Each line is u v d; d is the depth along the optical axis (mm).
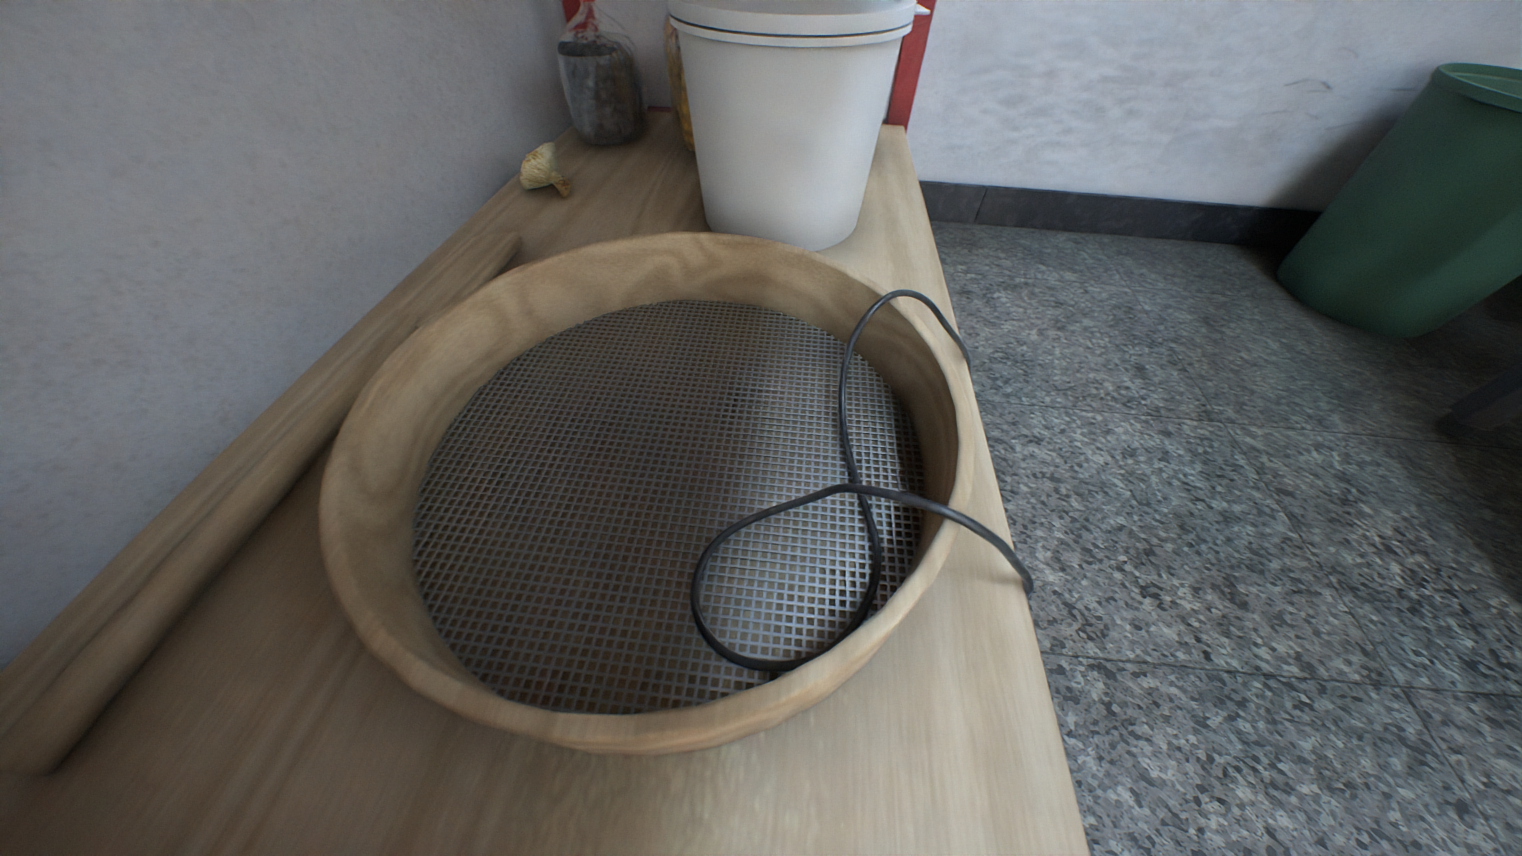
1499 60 664
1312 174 811
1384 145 674
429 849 178
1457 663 412
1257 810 343
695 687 215
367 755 197
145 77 277
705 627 228
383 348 339
